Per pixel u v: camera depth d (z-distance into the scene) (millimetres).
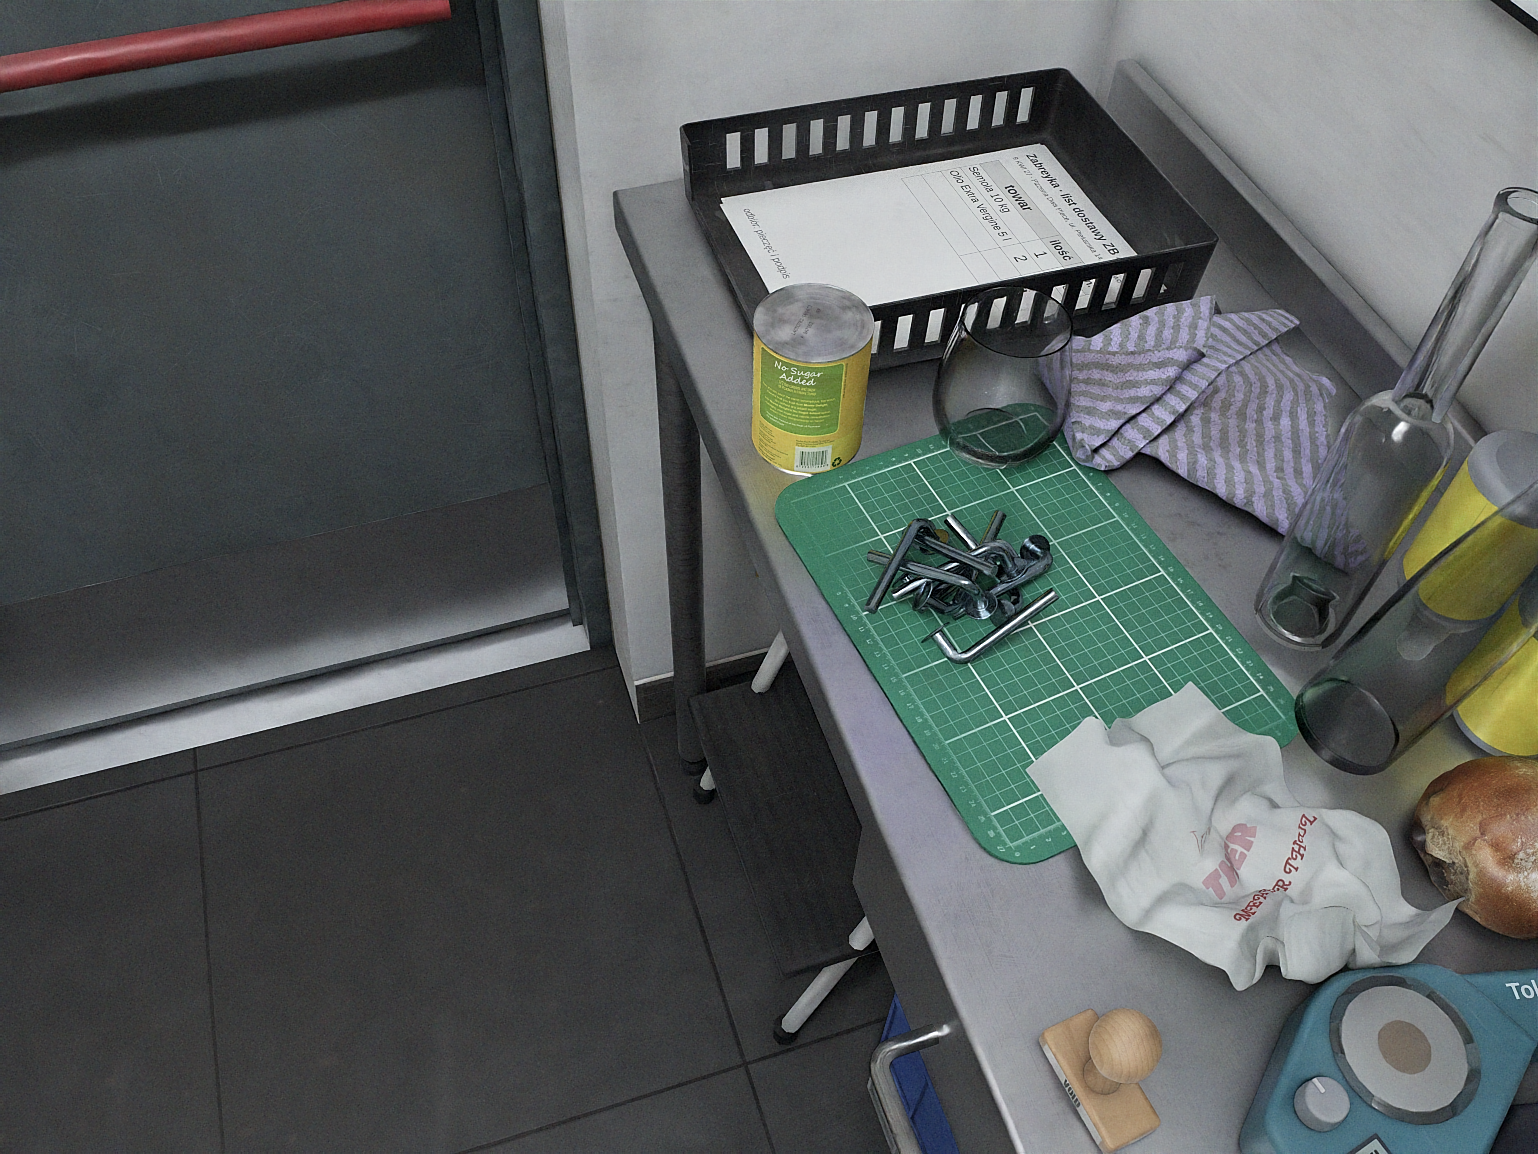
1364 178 879
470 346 1436
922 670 745
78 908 1571
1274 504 814
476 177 1275
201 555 1544
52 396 1304
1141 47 1098
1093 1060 550
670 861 1640
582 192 1095
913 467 847
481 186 1285
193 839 1637
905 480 840
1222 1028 618
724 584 1594
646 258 986
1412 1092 558
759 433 840
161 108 1115
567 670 1822
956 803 690
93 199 1158
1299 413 880
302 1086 1445
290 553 1590
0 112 1069
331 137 1191
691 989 1534
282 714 1757
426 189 1267
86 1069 1446
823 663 750
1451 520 669
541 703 1786
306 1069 1458
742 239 996
